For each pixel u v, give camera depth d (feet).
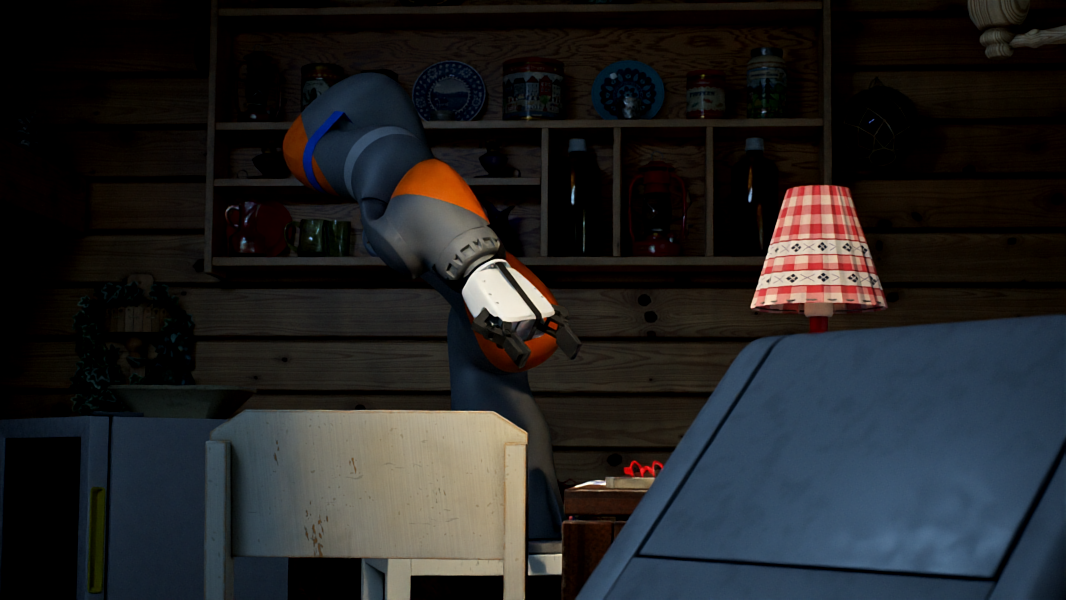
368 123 9.425
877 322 14.905
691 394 15.029
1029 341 3.180
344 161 9.023
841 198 7.798
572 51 15.297
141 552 11.648
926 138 15.015
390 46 15.428
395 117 9.482
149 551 11.682
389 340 15.275
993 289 14.855
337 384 15.220
